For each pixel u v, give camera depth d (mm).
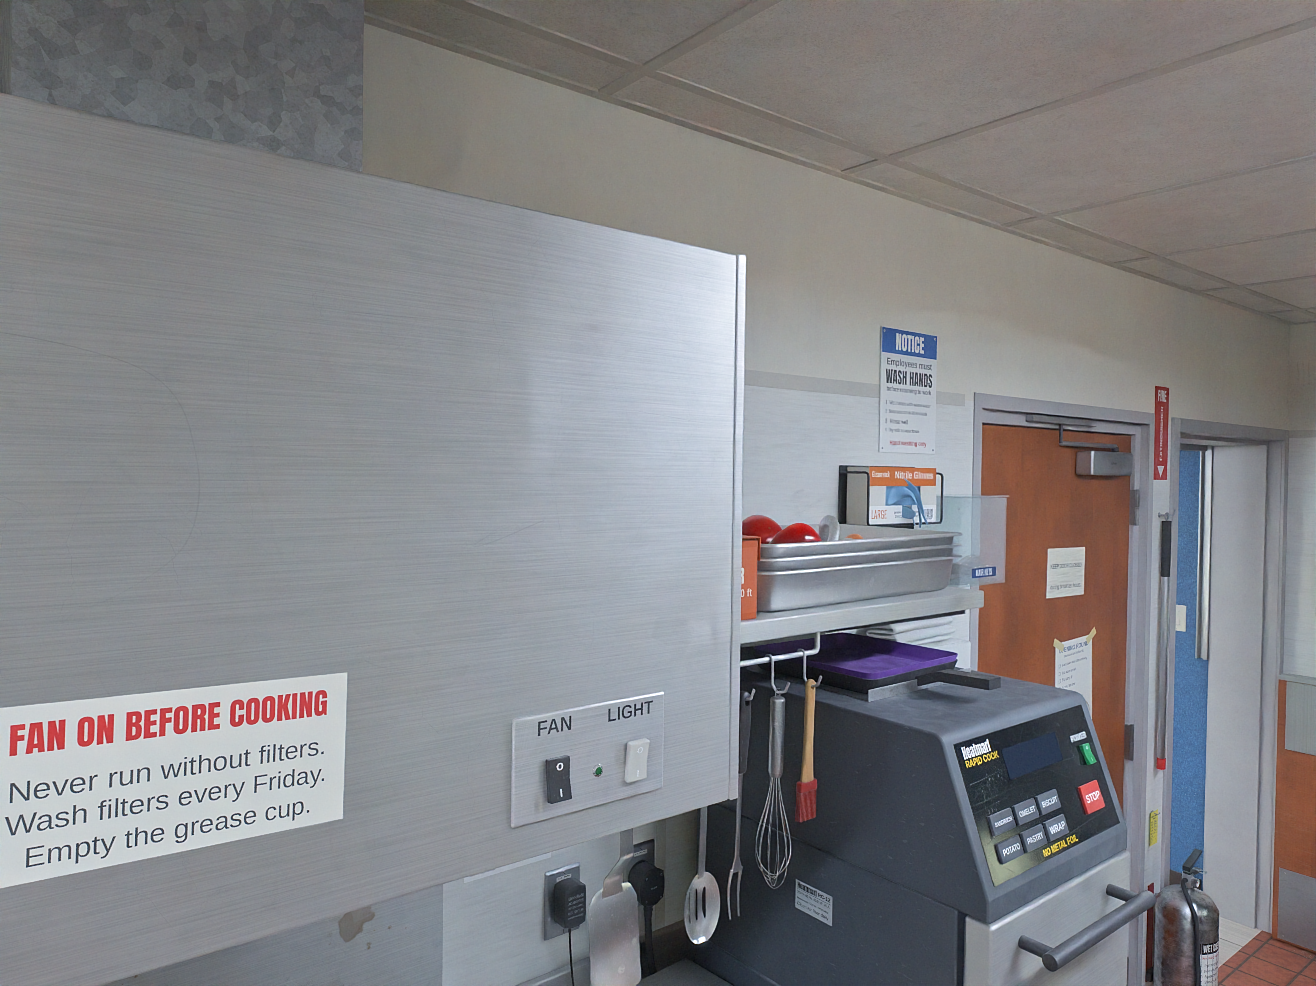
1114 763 2798
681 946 1623
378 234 616
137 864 533
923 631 1932
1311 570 3543
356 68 942
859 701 1379
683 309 788
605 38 1295
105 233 516
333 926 1246
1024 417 2400
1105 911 1347
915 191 1977
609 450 741
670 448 782
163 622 539
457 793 662
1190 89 1437
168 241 536
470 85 1351
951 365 2144
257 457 570
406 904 1312
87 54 793
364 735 618
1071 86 1433
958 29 1254
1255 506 3628
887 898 1277
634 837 1576
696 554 803
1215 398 3143
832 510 1886
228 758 563
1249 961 3386
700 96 1491
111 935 525
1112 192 1964
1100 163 1783
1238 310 3258
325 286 595
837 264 1880
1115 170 1823
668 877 1627
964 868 1180
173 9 834
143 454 531
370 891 622
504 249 677
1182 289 2943
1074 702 1430
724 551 824
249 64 876
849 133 1645
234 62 868
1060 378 2467
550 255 702
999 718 1305
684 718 798
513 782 687
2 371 488
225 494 559
